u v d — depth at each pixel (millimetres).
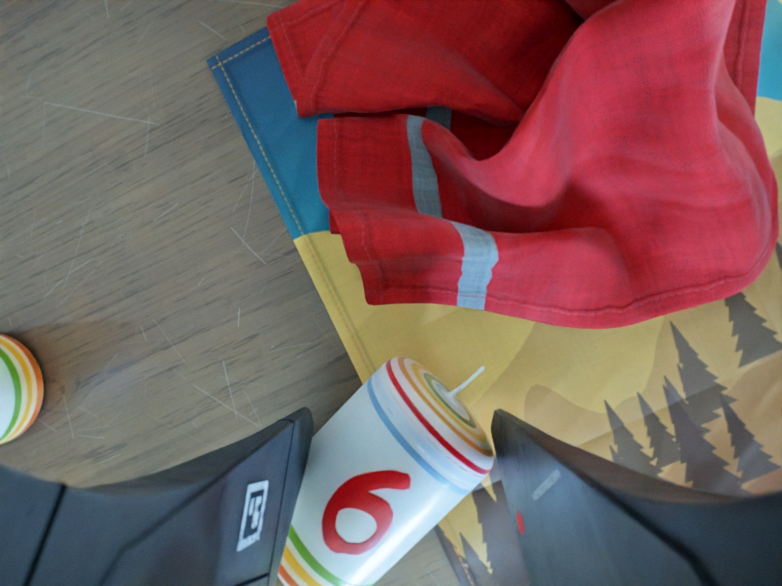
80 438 182
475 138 164
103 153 179
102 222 179
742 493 160
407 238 129
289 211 172
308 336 173
